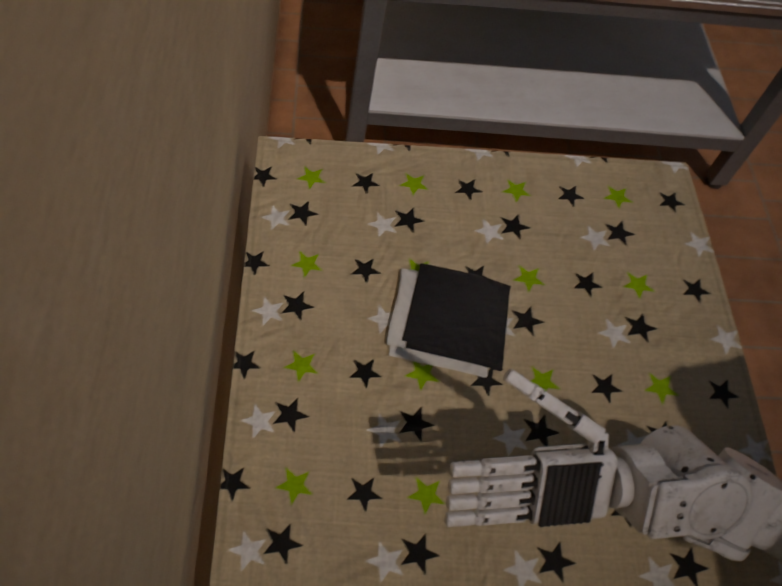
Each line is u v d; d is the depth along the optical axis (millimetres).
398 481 989
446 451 1013
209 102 891
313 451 1014
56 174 345
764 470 816
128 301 516
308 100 2477
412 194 1268
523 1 1787
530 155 1317
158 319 640
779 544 774
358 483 988
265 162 1308
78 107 372
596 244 1208
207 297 1006
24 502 325
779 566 915
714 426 1027
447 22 2352
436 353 1091
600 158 1313
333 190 1273
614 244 1207
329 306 1144
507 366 1085
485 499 765
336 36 2658
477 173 1294
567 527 951
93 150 404
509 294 1151
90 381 427
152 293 604
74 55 359
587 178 1287
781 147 2360
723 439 1016
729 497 737
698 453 769
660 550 931
